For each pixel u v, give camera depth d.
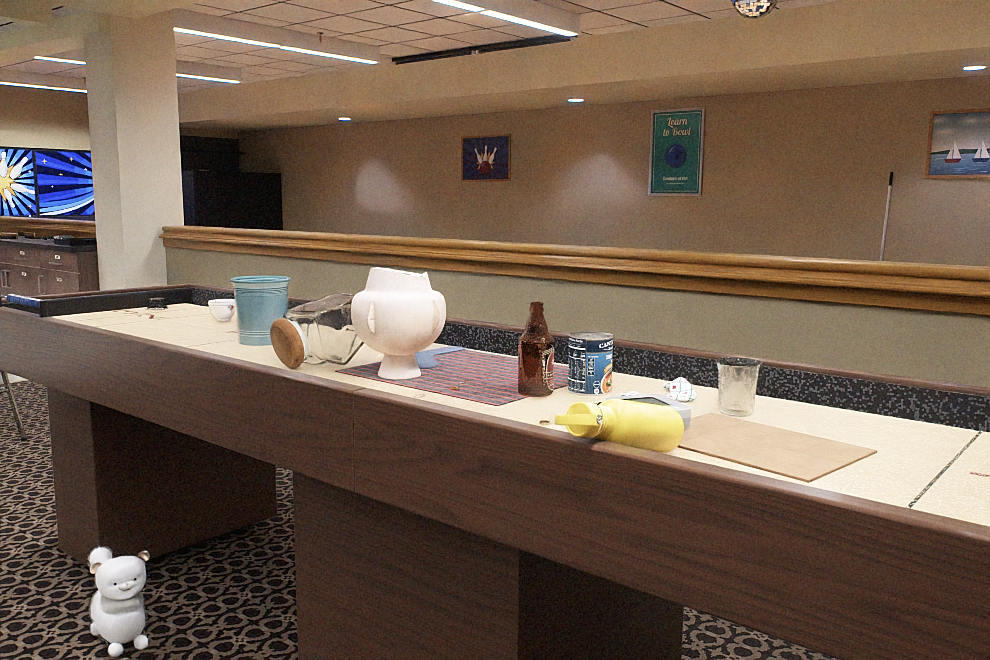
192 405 1.790
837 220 8.334
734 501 1.008
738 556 1.013
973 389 1.495
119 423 2.385
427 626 1.523
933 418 1.535
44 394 4.709
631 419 1.167
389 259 4.294
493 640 1.420
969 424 1.498
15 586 2.407
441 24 7.601
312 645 1.761
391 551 1.564
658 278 3.315
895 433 1.387
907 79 7.688
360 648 1.657
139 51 5.452
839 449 1.281
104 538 2.385
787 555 0.973
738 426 1.406
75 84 11.266
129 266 5.548
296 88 11.019
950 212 7.685
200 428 1.780
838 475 1.174
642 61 7.765
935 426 1.432
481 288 3.934
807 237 8.542
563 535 1.182
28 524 2.859
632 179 9.759
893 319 2.786
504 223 11.055
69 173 12.366
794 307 2.995
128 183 5.486
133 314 2.693
